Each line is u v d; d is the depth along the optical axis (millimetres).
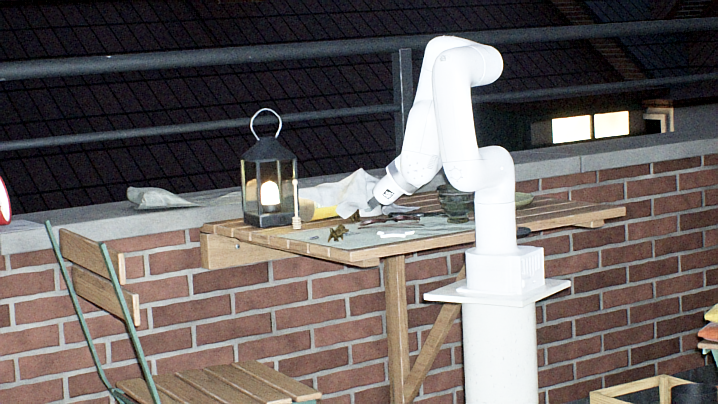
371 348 3731
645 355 4319
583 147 4289
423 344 3828
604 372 4225
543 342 4075
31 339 3191
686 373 4428
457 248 3869
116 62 3426
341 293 3663
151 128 3506
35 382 3204
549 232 4056
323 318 3637
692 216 4390
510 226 2835
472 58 2749
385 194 2949
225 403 2847
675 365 4398
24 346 3183
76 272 2987
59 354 3233
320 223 3295
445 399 3886
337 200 3310
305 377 3620
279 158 3265
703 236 4425
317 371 3639
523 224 3155
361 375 3719
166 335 3385
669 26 4488
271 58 3676
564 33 4237
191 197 3550
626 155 4172
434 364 3855
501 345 2822
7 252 3117
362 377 3721
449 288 2892
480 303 2782
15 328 3168
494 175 2783
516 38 4134
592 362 4193
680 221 4361
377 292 3728
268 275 3534
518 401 2841
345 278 3666
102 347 3292
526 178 3957
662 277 4334
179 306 3399
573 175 4092
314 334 3625
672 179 4326
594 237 4158
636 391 4307
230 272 3471
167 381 3032
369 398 3739
